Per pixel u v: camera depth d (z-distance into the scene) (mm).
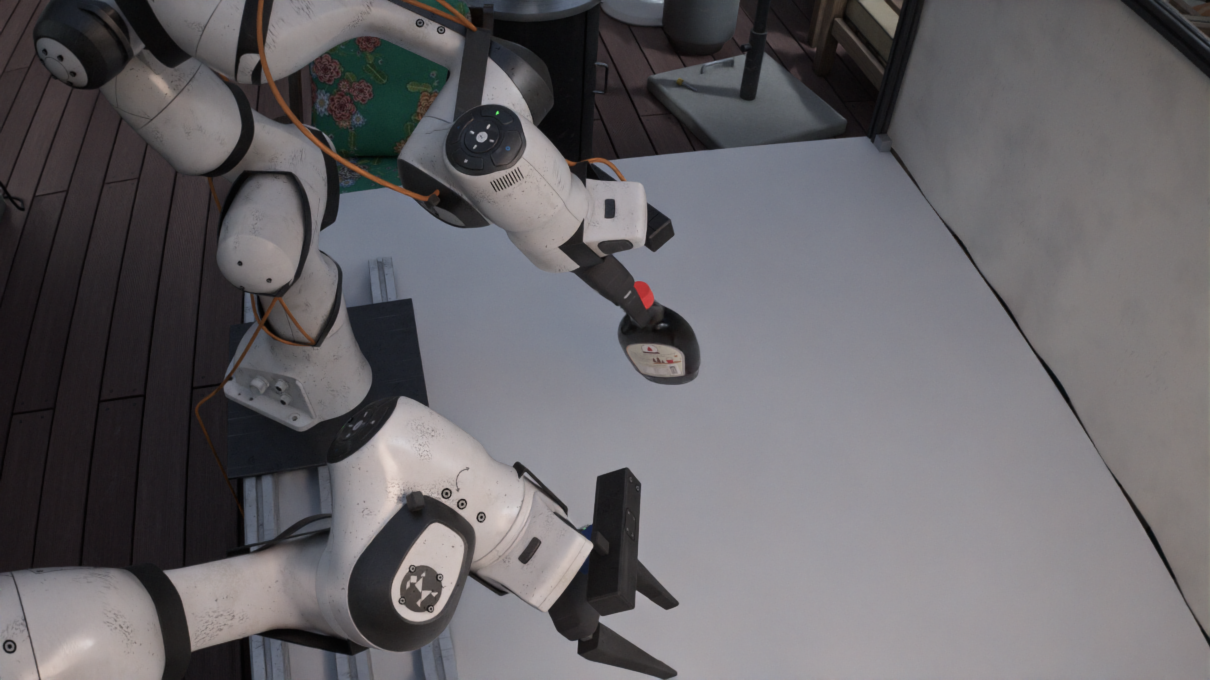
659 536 1229
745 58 3458
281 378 1224
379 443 621
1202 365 1110
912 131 1785
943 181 1695
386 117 2261
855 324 1516
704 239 1639
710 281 1567
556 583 649
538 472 1289
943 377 1446
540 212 797
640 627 1137
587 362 1431
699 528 1240
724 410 1380
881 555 1220
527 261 1578
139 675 482
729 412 1378
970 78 1547
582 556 658
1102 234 1286
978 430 1375
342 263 1554
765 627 1143
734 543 1226
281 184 1018
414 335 1388
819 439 1351
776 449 1336
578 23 2480
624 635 1129
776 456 1327
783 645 1126
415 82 2230
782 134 3119
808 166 1808
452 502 647
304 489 1246
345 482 623
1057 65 1315
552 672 1090
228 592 632
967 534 1246
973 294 1583
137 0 735
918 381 1438
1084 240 1329
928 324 1526
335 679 1063
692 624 1143
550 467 1296
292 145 1046
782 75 3390
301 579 644
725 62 3427
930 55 1668
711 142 3095
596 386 1400
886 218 1712
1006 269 1551
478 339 1452
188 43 761
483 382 1394
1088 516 1270
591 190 870
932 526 1254
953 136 1634
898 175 1809
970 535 1245
